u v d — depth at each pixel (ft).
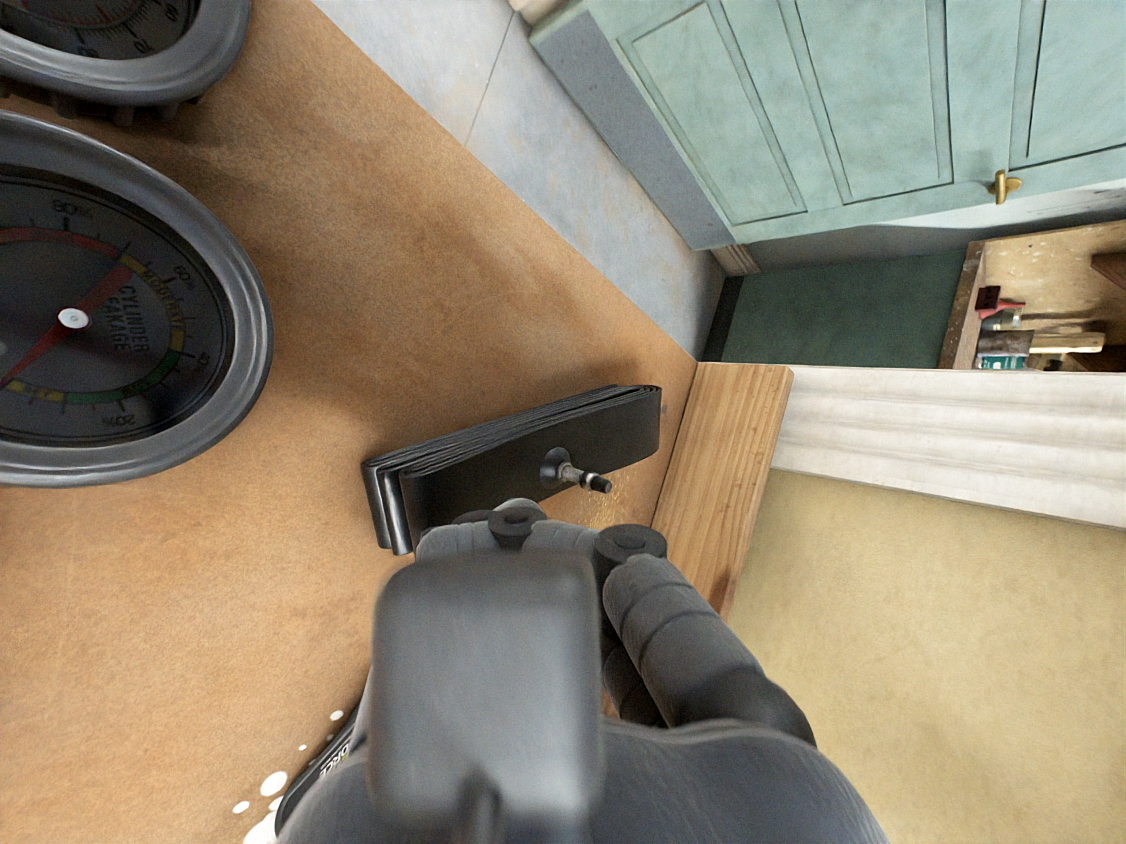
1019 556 1.022
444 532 0.537
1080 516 0.952
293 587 0.742
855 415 1.253
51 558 0.555
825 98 3.904
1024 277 5.500
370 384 0.782
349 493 0.783
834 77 3.730
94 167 0.450
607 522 1.287
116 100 0.447
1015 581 1.015
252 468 0.679
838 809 0.242
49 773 0.586
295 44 0.647
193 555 0.646
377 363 0.785
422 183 0.794
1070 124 3.620
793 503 1.339
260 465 0.686
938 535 1.114
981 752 0.980
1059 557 0.988
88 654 0.590
